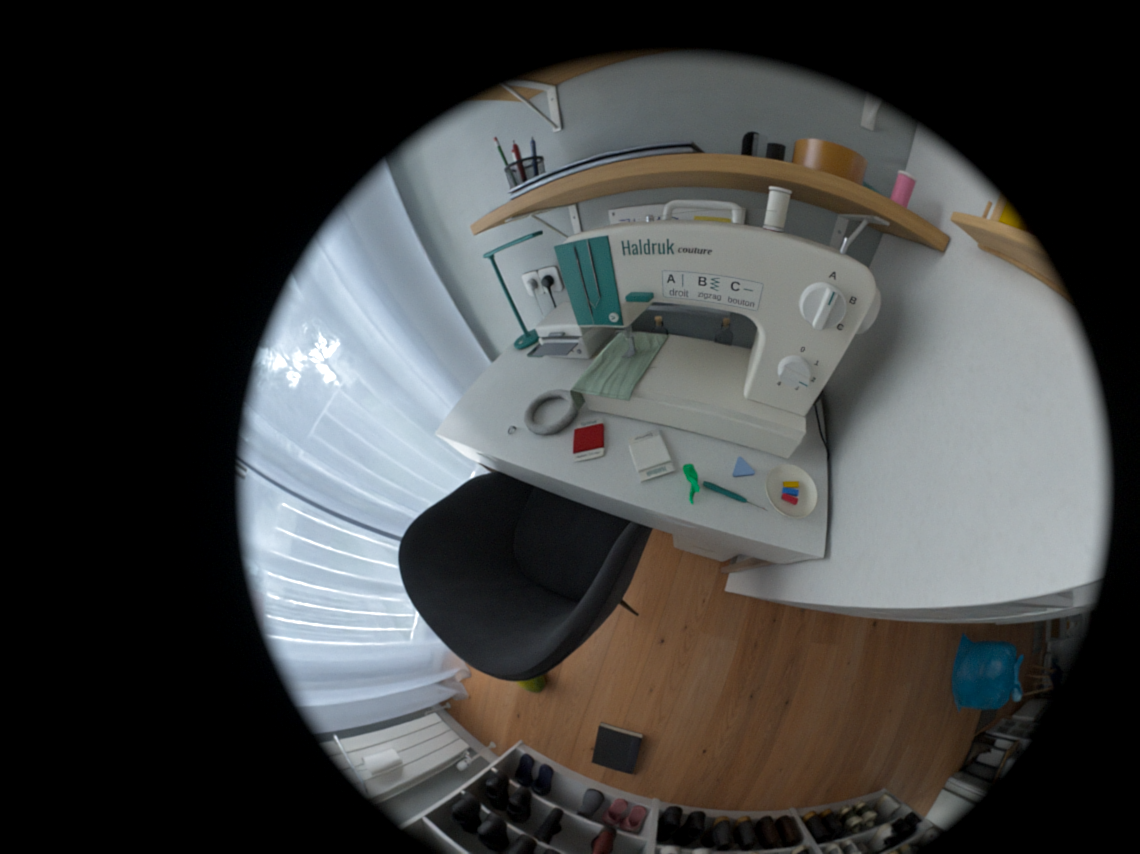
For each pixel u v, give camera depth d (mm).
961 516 96
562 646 232
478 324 615
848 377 334
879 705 590
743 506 326
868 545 215
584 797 393
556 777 456
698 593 951
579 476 352
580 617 268
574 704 711
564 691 738
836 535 294
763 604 916
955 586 84
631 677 787
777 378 258
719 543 407
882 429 228
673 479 347
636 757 575
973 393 84
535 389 455
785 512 313
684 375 338
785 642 831
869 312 151
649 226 133
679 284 186
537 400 412
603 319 248
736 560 840
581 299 222
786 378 232
